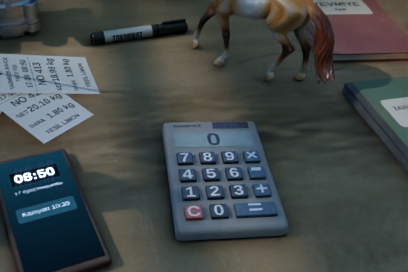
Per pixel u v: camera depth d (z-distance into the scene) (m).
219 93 0.674
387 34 0.806
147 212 0.513
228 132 0.591
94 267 0.452
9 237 0.465
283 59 0.680
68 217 0.486
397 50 0.771
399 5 0.923
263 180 0.538
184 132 0.585
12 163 0.532
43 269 0.441
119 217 0.506
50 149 0.569
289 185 0.559
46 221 0.480
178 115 0.633
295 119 0.647
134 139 0.593
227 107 0.653
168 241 0.489
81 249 0.460
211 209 0.497
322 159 0.595
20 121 0.576
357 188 0.564
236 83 0.695
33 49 0.715
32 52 0.709
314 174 0.575
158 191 0.536
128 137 0.595
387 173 0.586
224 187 0.526
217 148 0.569
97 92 0.651
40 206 0.493
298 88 0.698
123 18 0.801
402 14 0.896
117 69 0.695
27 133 0.585
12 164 0.531
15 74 0.627
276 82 0.705
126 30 0.742
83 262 0.450
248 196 0.519
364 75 0.737
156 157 0.574
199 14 0.831
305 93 0.691
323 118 0.653
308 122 0.644
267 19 0.649
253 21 0.829
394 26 0.828
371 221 0.530
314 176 0.573
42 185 0.513
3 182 0.511
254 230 0.492
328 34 0.633
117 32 0.737
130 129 0.605
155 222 0.505
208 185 0.526
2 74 0.619
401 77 0.715
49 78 0.642
